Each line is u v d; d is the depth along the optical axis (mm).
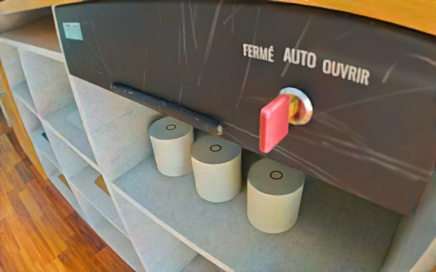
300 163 175
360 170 147
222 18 160
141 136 544
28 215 1163
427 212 200
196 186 477
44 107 707
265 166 408
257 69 162
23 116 1036
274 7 136
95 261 975
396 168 131
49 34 567
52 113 728
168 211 455
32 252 989
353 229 392
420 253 160
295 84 151
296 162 177
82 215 1019
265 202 373
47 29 640
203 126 207
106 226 975
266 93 167
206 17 167
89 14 254
